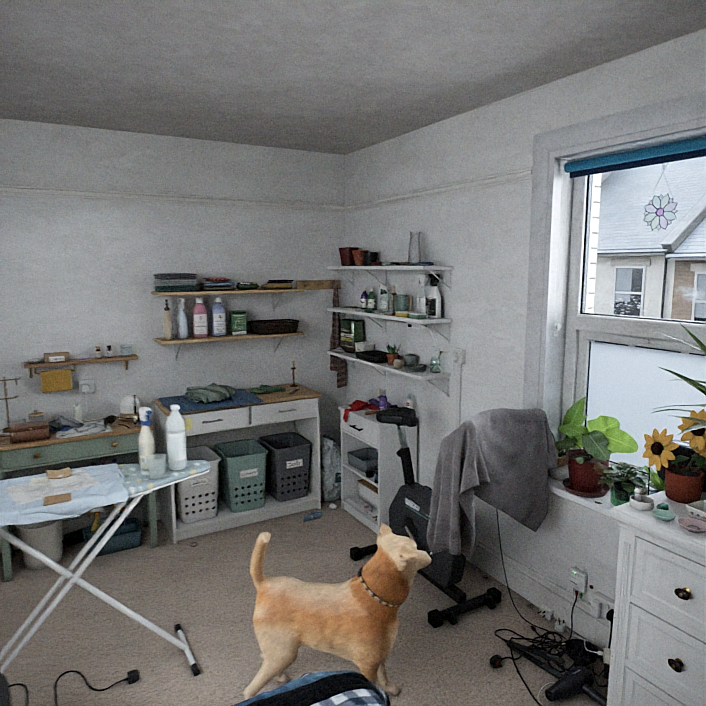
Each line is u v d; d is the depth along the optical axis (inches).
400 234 146.68
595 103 94.51
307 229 165.34
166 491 143.64
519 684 92.25
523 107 108.02
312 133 141.02
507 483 99.60
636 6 72.01
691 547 62.45
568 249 106.93
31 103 113.91
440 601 115.50
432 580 119.11
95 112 120.93
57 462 124.85
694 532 64.42
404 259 145.96
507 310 115.71
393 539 83.49
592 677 90.35
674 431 93.82
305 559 132.34
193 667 94.81
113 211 138.82
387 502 143.18
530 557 115.19
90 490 85.41
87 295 138.27
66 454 125.50
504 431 100.00
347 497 158.40
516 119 109.76
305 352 170.04
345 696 59.63
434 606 113.79
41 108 117.56
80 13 73.66
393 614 81.57
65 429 130.67
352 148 159.01
